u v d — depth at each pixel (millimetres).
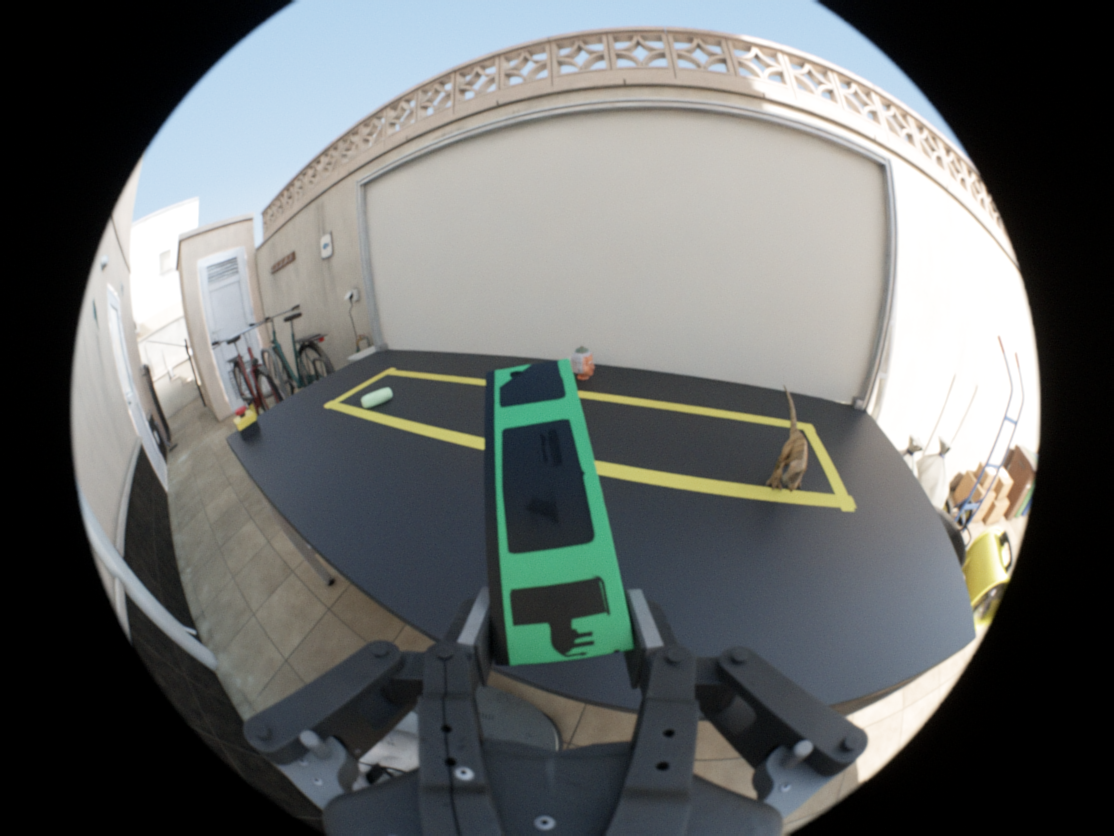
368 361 1024
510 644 80
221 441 1836
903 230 553
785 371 657
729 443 499
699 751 390
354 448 525
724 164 484
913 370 807
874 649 118
